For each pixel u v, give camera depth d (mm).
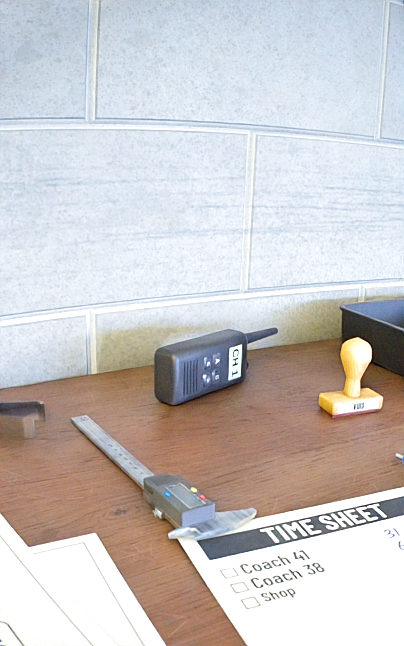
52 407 653
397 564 439
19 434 583
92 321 733
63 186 650
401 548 457
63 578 404
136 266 734
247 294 838
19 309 675
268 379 761
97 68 617
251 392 720
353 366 657
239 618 381
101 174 668
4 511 470
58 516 470
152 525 468
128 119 660
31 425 581
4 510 472
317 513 492
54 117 615
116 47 617
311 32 732
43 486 508
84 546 437
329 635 372
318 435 627
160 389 668
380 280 957
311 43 738
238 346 713
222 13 663
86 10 583
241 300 831
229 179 756
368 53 788
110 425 621
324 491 529
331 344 906
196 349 666
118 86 637
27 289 672
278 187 796
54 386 706
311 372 793
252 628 374
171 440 598
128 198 696
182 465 555
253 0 675
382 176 880
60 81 602
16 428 581
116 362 766
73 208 666
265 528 469
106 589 398
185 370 658
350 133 823
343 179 846
